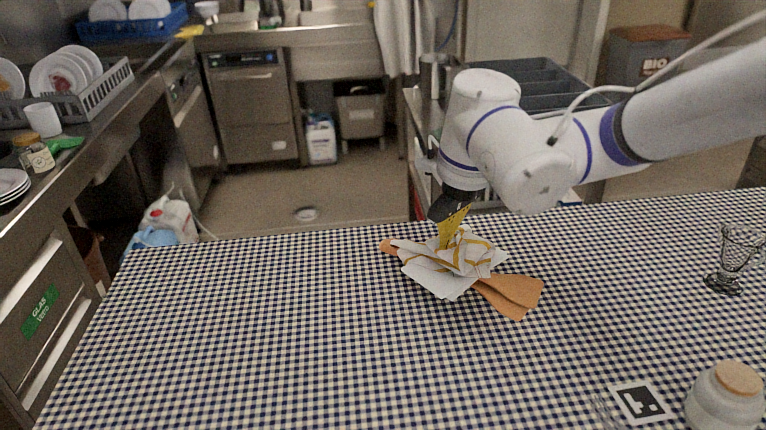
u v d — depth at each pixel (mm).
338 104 3248
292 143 3136
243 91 2924
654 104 545
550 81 1674
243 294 947
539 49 3970
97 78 1835
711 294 892
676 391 726
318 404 734
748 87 438
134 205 2529
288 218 2774
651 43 3365
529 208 642
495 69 1892
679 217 1101
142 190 2472
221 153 3164
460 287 884
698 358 774
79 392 771
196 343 847
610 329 833
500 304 887
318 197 2955
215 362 810
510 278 927
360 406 728
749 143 3308
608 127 618
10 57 2159
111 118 1696
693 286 912
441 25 3517
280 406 734
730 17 3638
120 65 2025
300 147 3189
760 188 1188
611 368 766
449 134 747
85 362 822
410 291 934
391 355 806
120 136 1741
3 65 1812
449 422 700
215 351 830
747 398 611
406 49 2741
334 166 3288
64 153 1521
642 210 1131
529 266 981
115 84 2062
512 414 706
